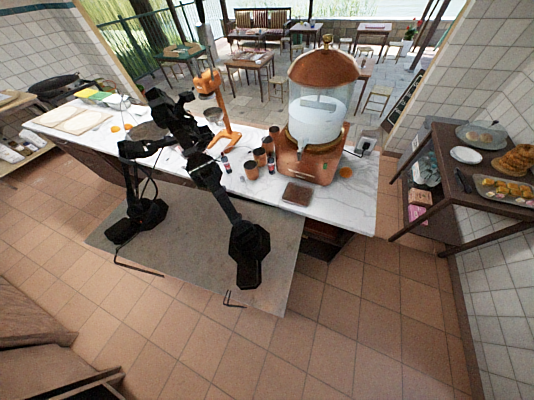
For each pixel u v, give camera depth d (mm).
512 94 1368
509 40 1255
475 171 1090
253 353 1221
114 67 3012
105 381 1055
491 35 1267
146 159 1151
